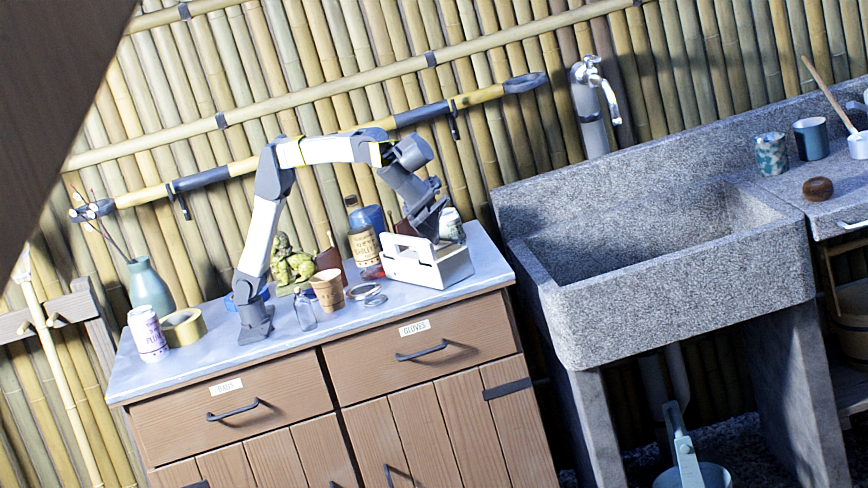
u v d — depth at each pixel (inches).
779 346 124.79
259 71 127.04
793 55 135.11
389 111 130.22
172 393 112.70
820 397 121.23
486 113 131.80
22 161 16.70
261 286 116.07
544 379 140.08
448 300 113.61
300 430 115.50
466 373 116.42
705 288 114.35
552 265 129.90
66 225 128.28
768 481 134.66
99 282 130.52
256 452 115.44
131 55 124.74
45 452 134.64
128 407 113.32
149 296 121.10
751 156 131.70
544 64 131.42
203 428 114.04
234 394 113.60
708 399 144.53
